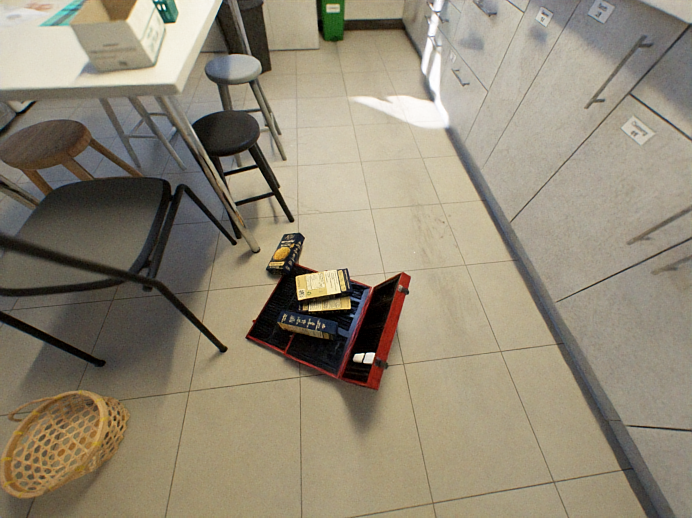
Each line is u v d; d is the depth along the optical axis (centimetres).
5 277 59.4
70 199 72.1
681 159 57.0
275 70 210.7
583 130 77.6
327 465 77.5
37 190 134.7
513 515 72.5
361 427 82.7
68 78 50.7
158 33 59.0
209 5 74.6
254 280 109.6
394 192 139.2
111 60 51.2
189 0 76.5
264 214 129.1
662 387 64.2
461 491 75.0
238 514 71.5
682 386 60.4
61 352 92.9
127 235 66.1
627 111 66.1
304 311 92.0
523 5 95.0
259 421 83.0
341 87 198.1
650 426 67.6
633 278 68.2
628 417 72.6
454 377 91.1
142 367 90.8
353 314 97.3
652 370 66.0
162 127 166.2
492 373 92.0
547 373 92.4
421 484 75.6
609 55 68.9
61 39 60.2
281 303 101.9
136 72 52.5
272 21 211.8
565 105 82.5
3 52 56.1
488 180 125.1
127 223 68.1
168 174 143.1
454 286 110.0
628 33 64.3
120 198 72.7
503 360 94.5
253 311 102.4
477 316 103.2
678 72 56.1
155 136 130.4
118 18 61.2
